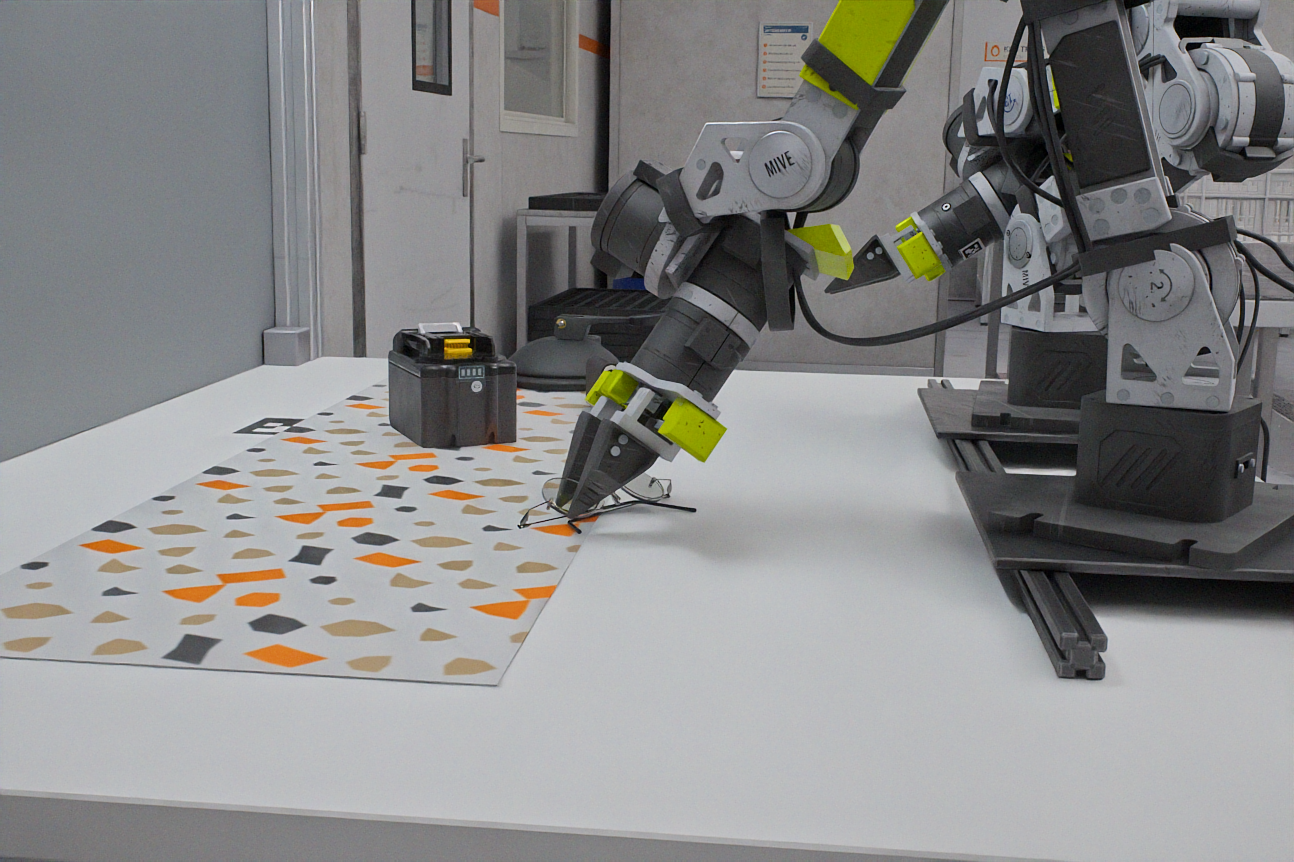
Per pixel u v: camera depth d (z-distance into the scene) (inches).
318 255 60.48
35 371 41.59
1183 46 36.94
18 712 22.40
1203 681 24.69
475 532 33.37
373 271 141.93
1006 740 22.02
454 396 42.50
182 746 21.24
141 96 47.48
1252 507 31.30
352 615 27.24
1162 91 37.49
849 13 31.48
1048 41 30.14
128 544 31.83
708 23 244.69
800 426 47.60
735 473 40.32
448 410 42.56
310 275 59.64
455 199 168.65
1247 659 25.84
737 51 244.78
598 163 256.44
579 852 18.91
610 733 22.01
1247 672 25.17
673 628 26.96
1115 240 30.24
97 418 45.34
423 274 157.86
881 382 57.37
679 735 21.98
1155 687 24.37
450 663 24.77
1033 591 27.52
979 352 320.33
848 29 31.54
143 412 47.96
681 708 23.06
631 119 249.45
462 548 32.00
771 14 242.89
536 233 211.51
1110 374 30.29
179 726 21.97
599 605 28.26
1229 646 26.52
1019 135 46.73
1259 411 31.10
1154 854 18.46
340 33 131.28
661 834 18.78
